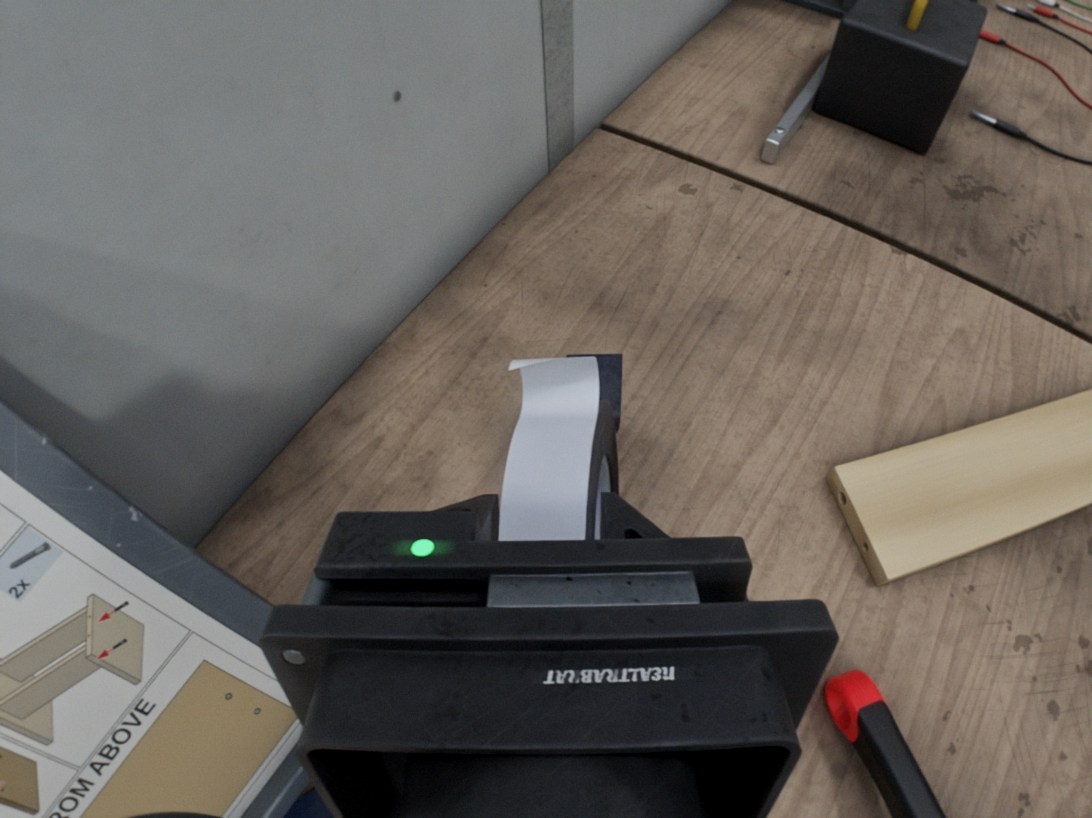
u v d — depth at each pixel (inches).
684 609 4.23
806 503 15.65
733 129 23.64
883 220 20.82
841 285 19.32
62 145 8.45
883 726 11.53
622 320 18.89
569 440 6.69
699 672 3.96
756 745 3.56
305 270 14.69
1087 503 14.39
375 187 15.35
